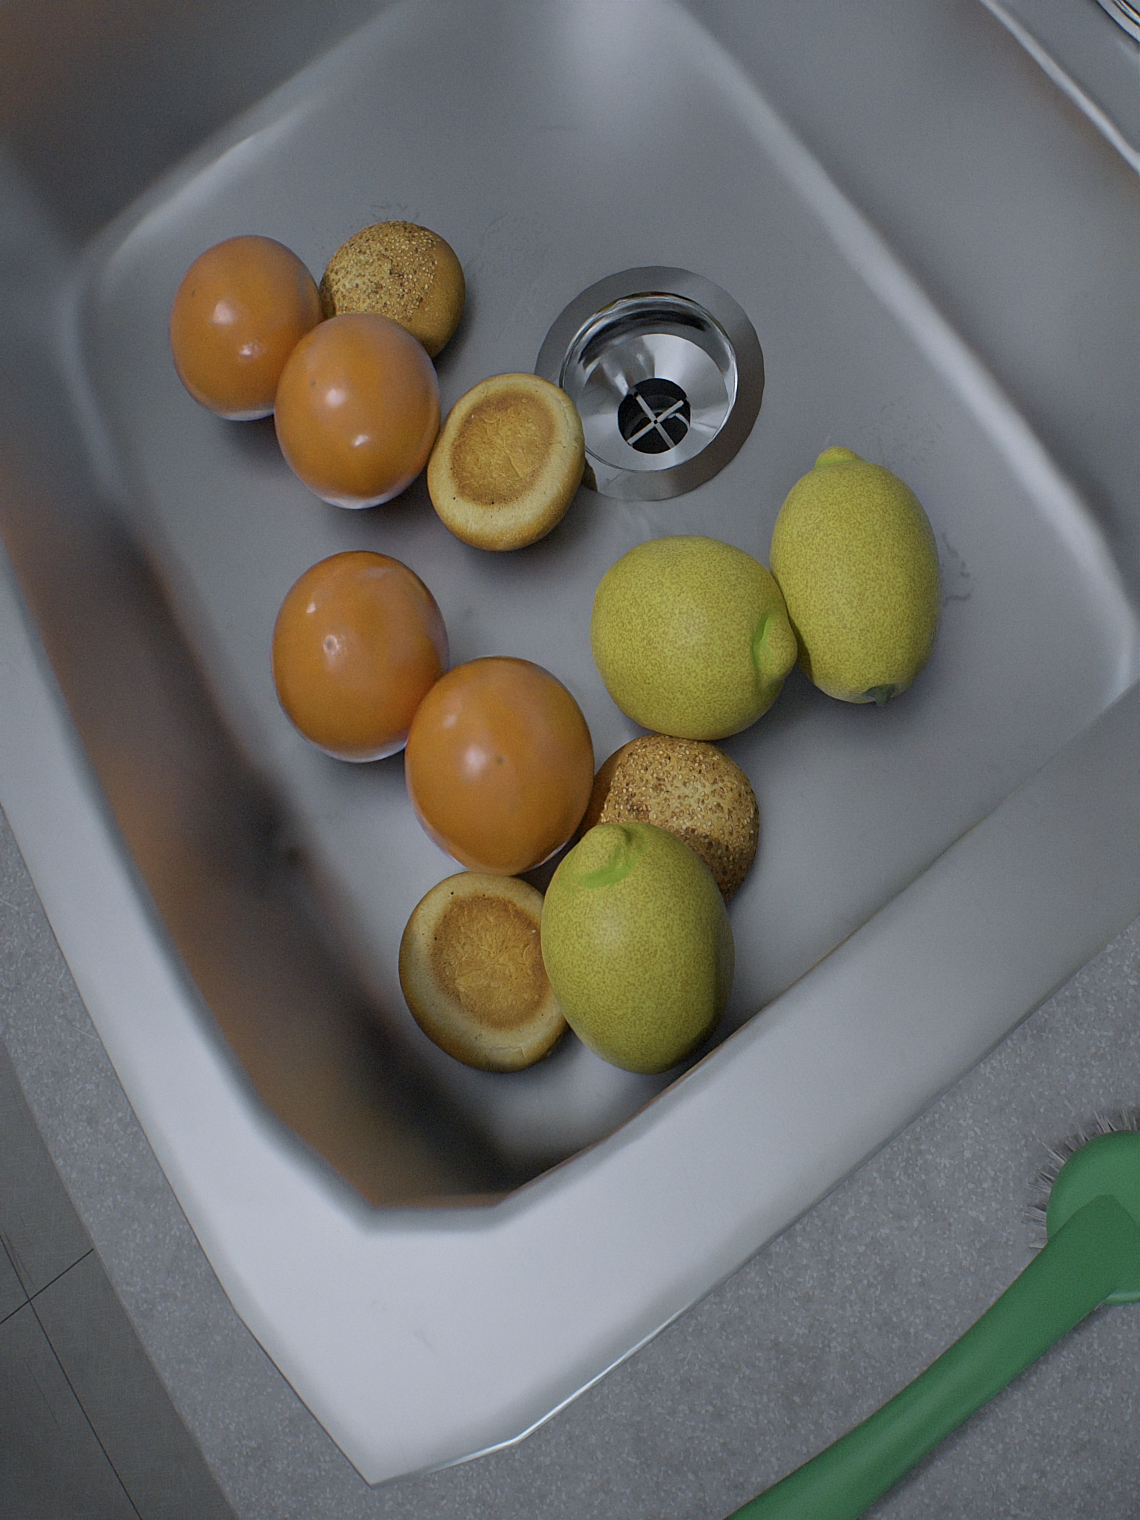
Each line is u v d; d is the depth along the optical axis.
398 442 0.619
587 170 0.731
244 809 0.597
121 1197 0.395
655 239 0.717
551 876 0.614
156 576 0.647
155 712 0.550
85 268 0.701
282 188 0.730
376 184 0.730
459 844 0.560
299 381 0.609
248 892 0.537
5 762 0.435
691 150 0.731
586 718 0.637
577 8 0.763
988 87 0.558
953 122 0.596
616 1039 0.523
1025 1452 0.373
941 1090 0.404
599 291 0.708
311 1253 0.388
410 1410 0.374
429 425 0.634
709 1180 0.396
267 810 0.611
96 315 0.702
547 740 0.561
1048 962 0.415
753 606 0.576
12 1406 1.174
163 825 0.476
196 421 0.686
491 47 0.757
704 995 0.529
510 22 0.762
